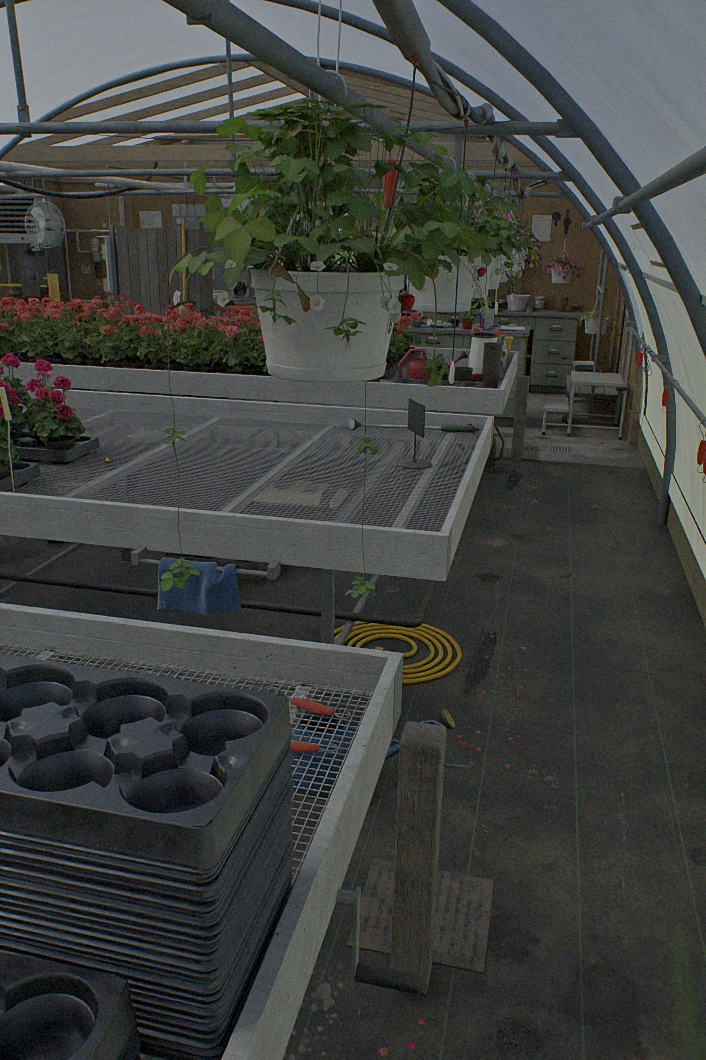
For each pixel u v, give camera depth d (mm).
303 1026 1889
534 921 2191
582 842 2482
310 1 4833
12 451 2956
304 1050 1833
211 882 857
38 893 914
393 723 1696
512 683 3363
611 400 9351
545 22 2092
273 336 1361
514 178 4927
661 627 3875
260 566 4290
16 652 1980
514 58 2701
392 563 2506
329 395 5068
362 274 1284
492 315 7780
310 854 1173
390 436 4017
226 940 915
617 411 7989
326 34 5817
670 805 2651
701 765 2857
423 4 3433
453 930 2152
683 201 2162
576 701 3240
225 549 2623
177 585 1510
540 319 9441
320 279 1276
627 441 7466
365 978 1312
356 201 1227
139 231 8701
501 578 4402
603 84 2070
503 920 2192
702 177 1755
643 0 1266
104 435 4153
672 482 5100
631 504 5679
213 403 4390
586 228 6742
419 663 3471
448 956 2074
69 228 11069
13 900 921
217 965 887
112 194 7469
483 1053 1833
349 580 4342
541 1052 1838
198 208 10576
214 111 9400
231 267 1292
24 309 5739
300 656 1777
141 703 1113
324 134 1327
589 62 2007
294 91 9141
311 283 1280
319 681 1786
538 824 2555
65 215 11027
